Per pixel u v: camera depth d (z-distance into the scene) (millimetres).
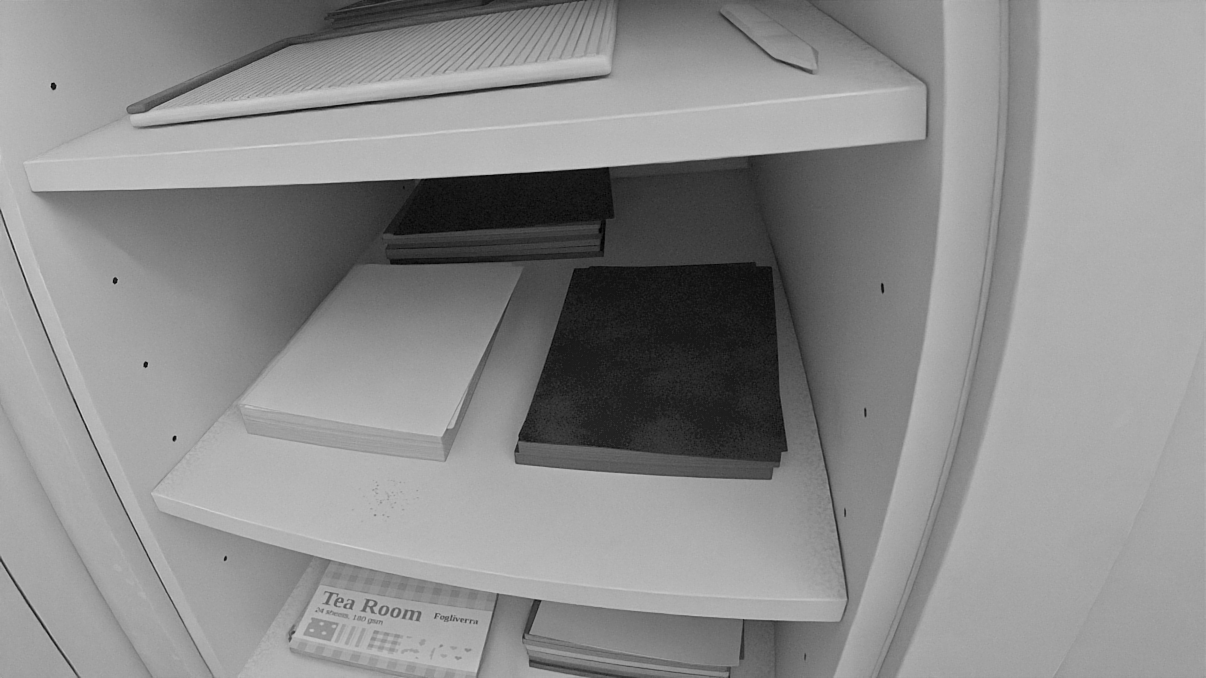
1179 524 119
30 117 368
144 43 457
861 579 198
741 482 296
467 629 432
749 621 378
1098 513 129
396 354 465
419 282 562
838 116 176
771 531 260
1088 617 139
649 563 269
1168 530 121
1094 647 138
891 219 202
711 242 544
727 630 344
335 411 416
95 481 391
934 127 159
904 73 174
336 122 289
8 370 383
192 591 425
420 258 656
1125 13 107
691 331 407
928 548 174
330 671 441
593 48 265
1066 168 123
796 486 279
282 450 428
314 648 444
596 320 453
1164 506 122
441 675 398
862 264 241
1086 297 125
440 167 245
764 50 240
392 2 604
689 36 294
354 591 494
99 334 393
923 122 163
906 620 180
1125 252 117
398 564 321
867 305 232
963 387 163
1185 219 106
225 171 291
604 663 373
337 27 644
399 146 250
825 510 258
